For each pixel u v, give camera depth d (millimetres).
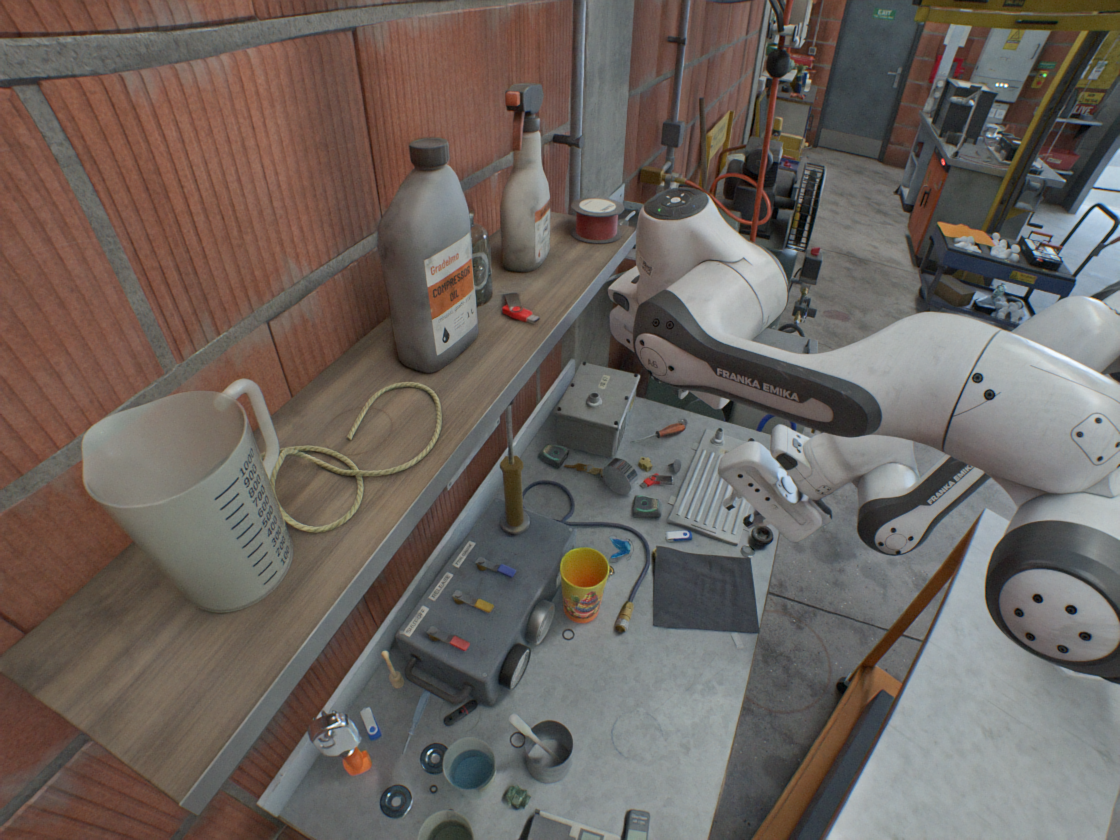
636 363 2433
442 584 922
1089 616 307
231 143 455
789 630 1913
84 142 349
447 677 862
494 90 822
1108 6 2587
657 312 535
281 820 728
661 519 1166
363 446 565
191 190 435
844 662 1814
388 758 802
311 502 509
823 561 2131
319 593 439
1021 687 842
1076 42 2827
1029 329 624
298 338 611
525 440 1288
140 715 355
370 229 668
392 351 688
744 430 1373
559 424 1276
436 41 662
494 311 759
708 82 2292
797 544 2193
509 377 653
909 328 426
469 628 865
